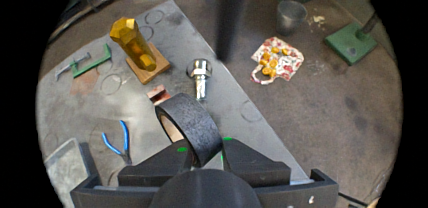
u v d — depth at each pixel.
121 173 0.085
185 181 0.065
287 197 0.079
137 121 0.429
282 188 0.081
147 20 0.564
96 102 0.456
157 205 0.057
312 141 1.251
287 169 0.090
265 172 0.088
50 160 0.377
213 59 0.487
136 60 0.425
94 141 0.415
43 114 0.454
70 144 0.393
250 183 0.089
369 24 1.336
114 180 0.377
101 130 0.425
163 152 0.133
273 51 1.510
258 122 0.412
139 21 0.565
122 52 0.517
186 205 0.050
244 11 1.777
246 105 0.430
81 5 1.903
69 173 0.383
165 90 0.430
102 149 0.406
